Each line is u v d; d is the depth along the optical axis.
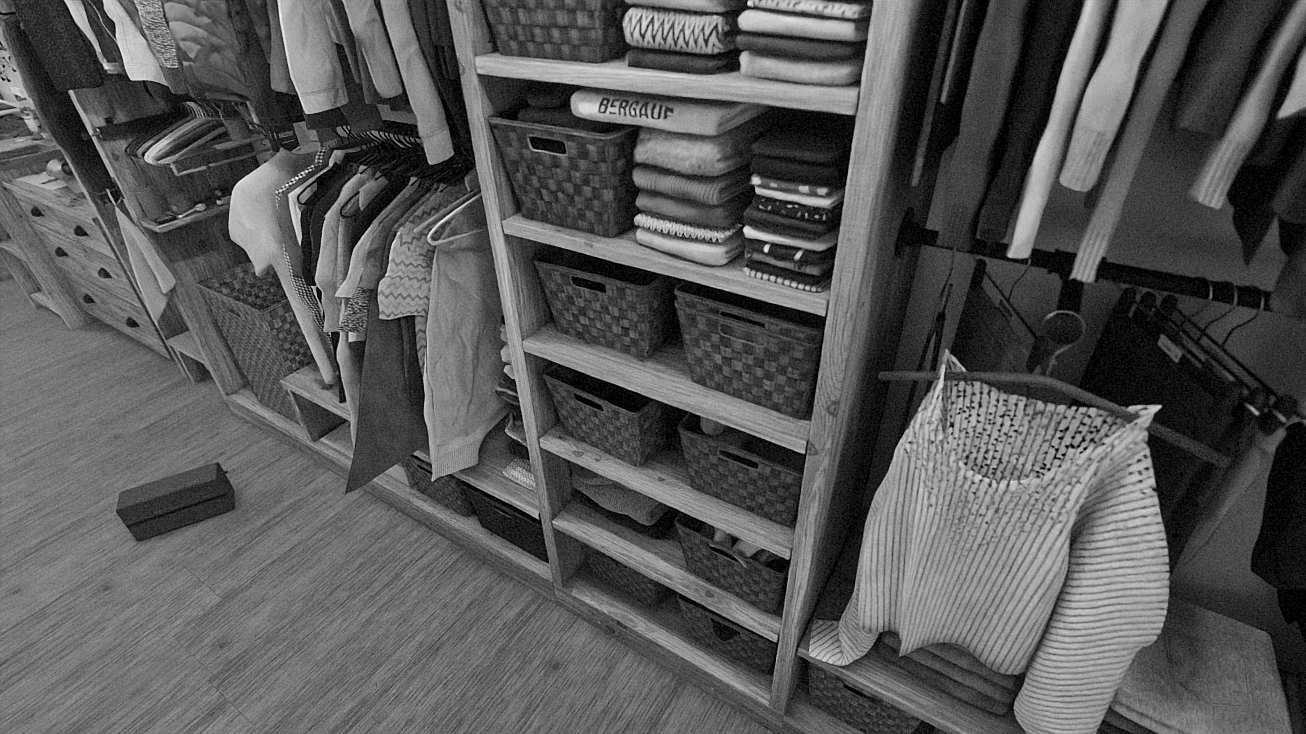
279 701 1.718
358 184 1.693
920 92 0.867
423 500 2.164
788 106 0.818
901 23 0.705
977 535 1.011
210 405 2.821
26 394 2.927
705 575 1.513
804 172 0.871
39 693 1.754
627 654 1.803
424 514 2.157
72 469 2.500
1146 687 1.087
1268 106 0.579
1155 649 1.142
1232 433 0.842
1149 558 0.859
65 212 2.696
